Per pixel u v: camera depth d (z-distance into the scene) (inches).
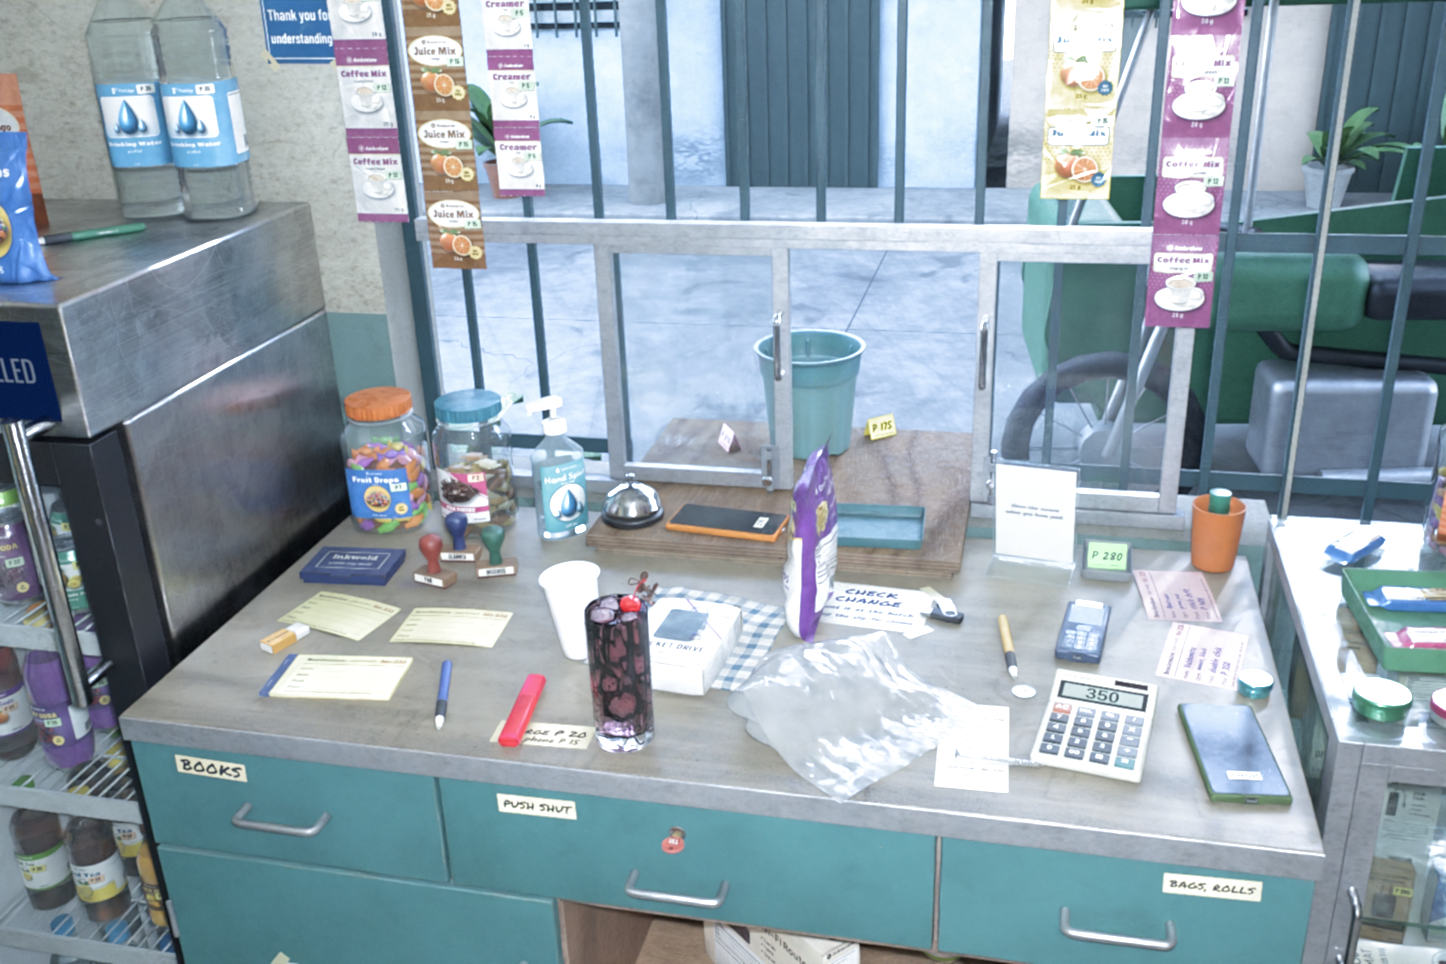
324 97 70.63
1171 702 56.15
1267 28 127.65
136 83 67.06
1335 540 62.62
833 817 51.33
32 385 56.50
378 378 76.50
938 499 73.00
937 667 59.37
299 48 69.86
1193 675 57.92
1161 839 48.32
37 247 57.66
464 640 62.93
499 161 66.54
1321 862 47.17
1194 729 53.63
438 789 56.12
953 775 52.03
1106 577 66.04
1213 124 58.17
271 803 58.29
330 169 72.16
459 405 71.37
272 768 57.47
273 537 71.07
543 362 77.13
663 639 59.38
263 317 68.95
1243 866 47.96
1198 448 155.49
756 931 64.32
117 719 62.94
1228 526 65.16
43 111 74.87
